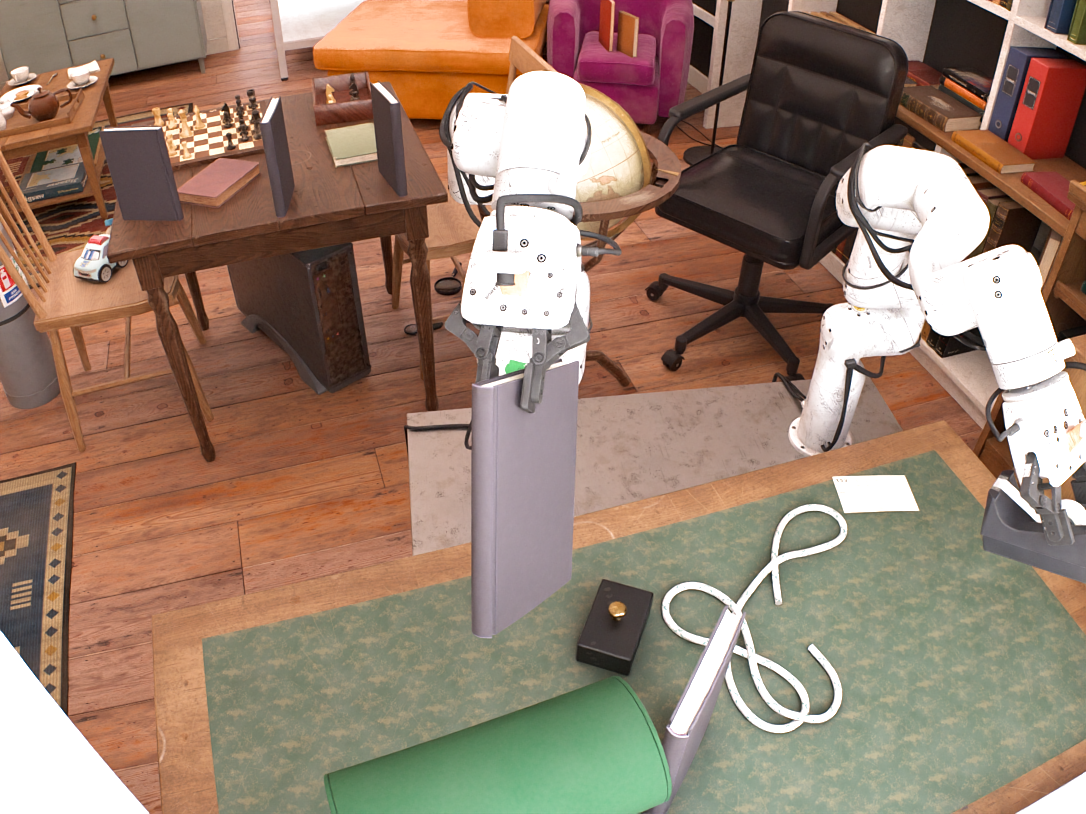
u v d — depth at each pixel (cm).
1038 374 78.9
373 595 112.9
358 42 372.2
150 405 251.5
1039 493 79.7
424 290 219.7
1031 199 206.6
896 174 104.6
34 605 194.5
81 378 260.7
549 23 373.0
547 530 83.5
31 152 307.2
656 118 415.7
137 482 227.6
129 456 235.1
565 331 77.9
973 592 113.5
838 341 141.0
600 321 285.8
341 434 243.5
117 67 444.9
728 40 379.0
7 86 349.1
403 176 193.3
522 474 77.7
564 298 73.6
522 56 236.9
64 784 52.0
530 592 82.2
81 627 191.5
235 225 187.1
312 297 230.7
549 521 83.6
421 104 388.6
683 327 284.2
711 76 390.1
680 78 378.1
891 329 140.2
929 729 97.9
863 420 166.8
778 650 107.1
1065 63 210.7
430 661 105.5
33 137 299.8
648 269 310.3
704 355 273.3
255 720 98.3
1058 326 207.7
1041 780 91.7
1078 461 81.4
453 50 366.1
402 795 57.6
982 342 91.6
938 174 101.9
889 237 117.1
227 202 195.4
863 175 108.6
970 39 256.8
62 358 219.0
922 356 271.1
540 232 74.4
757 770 94.7
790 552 117.4
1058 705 99.3
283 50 442.5
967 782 92.2
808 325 287.0
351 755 95.6
